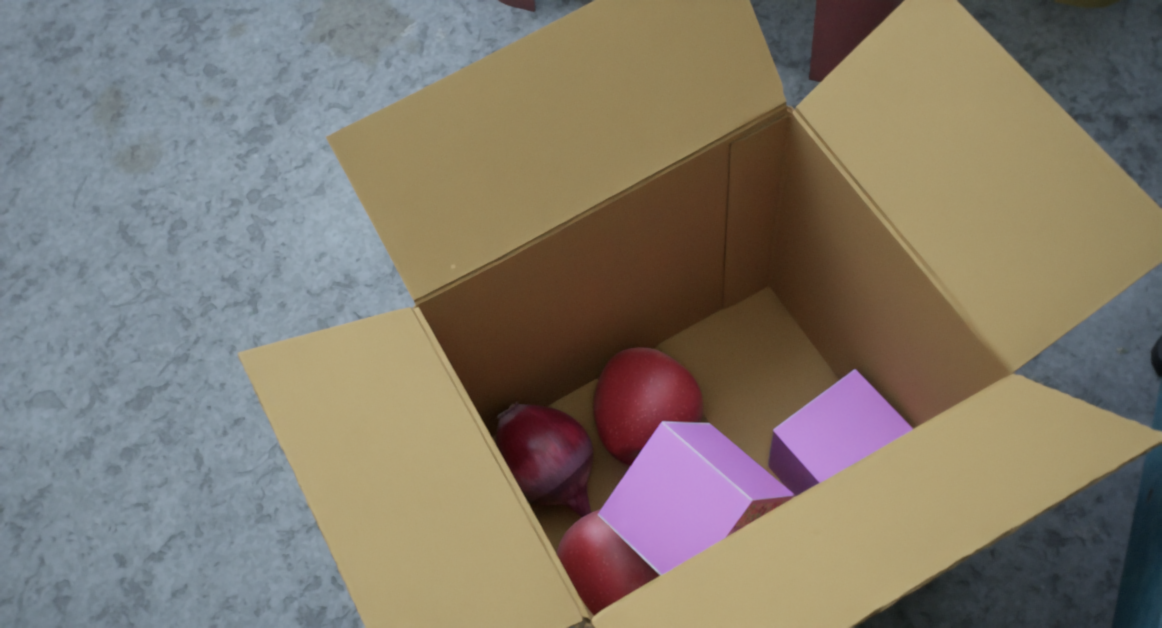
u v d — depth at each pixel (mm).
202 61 1143
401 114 695
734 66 735
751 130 751
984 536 537
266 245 1041
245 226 1053
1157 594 545
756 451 902
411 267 708
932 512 568
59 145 1114
